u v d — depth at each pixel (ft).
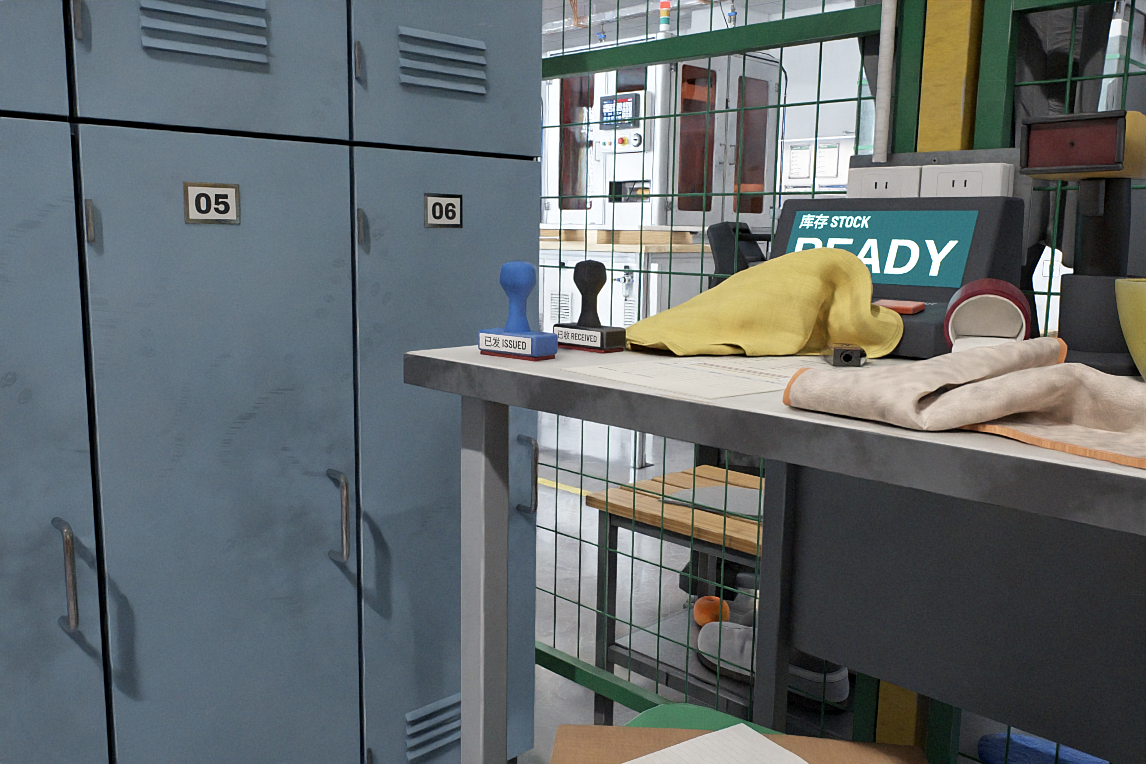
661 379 2.151
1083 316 2.426
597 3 31.415
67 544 3.030
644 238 12.381
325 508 3.803
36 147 2.941
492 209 4.206
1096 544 3.005
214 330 3.401
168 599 3.403
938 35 3.476
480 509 2.640
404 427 4.021
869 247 2.952
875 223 2.961
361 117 3.705
